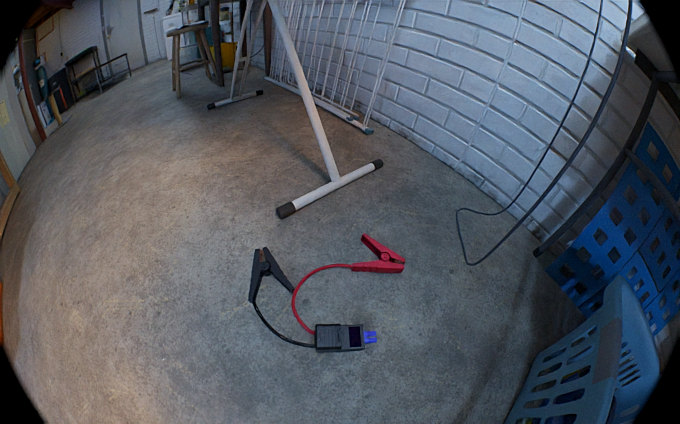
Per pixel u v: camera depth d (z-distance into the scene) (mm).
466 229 540
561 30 216
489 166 609
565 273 452
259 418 221
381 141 797
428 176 681
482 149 604
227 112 871
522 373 269
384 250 439
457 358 313
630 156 149
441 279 431
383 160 709
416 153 772
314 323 349
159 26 2287
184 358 260
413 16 528
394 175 659
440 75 591
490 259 477
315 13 815
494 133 549
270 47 1179
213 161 618
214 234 444
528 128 448
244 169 605
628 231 231
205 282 367
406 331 351
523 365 282
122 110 964
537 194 503
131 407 149
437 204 593
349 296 392
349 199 566
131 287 314
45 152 608
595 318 164
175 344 271
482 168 633
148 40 2322
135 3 1513
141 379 200
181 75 1480
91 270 298
